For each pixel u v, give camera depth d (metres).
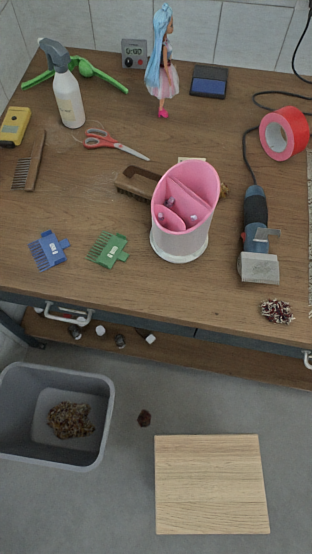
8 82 1.052
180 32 1.071
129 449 1.387
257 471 0.958
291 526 1.273
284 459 1.365
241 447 0.984
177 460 0.972
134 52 1.087
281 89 1.080
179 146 0.981
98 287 0.798
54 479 1.345
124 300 0.783
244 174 0.935
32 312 1.429
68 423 1.373
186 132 1.004
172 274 0.810
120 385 1.494
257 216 0.806
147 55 1.158
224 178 0.930
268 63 1.101
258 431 1.410
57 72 0.874
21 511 1.302
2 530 1.278
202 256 0.829
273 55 1.077
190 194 0.706
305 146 0.891
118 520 1.286
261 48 1.066
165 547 1.250
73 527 1.279
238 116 1.030
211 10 1.001
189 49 1.112
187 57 1.137
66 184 0.927
